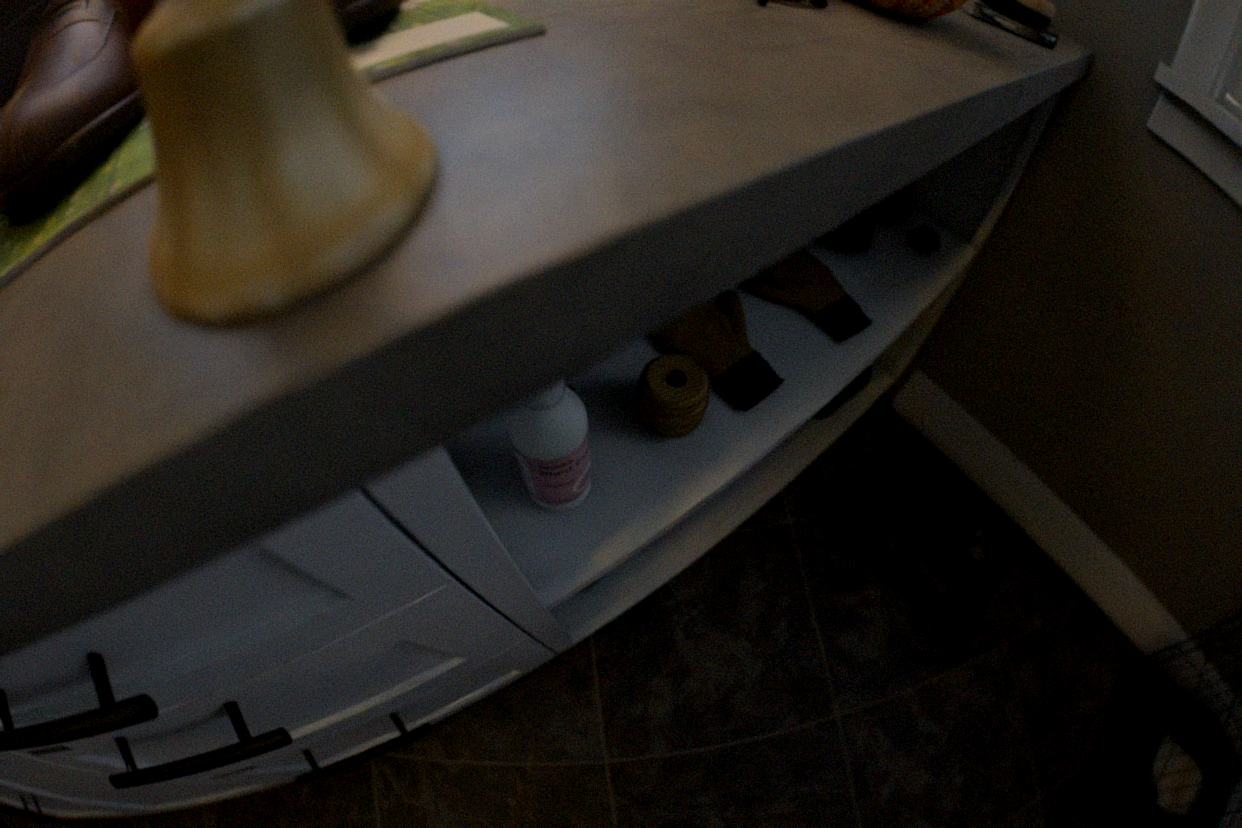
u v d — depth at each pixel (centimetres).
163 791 19.3
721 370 56.3
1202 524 49.4
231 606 13.3
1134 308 58.8
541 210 10.6
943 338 96.6
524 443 35.9
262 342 7.6
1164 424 56.9
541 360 11.1
